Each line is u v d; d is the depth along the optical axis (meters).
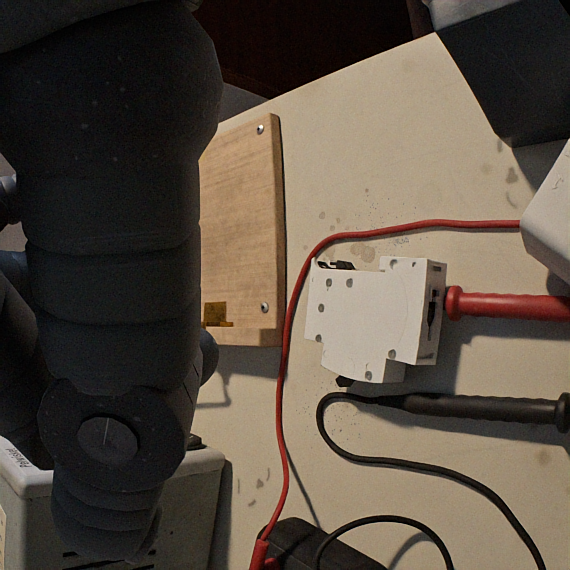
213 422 0.370
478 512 0.184
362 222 0.251
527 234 0.139
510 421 0.167
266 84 0.629
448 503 0.200
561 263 0.131
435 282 0.193
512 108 0.142
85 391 0.051
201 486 0.340
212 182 0.355
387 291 0.212
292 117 0.293
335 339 0.246
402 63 0.215
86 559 0.305
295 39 0.655
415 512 0.216
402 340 0.203
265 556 0.251
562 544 0.144
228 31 0.594
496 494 0.176
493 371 0.184
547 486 0.155
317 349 0.283
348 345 0.237
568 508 0.144
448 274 0.205
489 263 0.185
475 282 0.192
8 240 0.452
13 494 0.293
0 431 0.071
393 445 0.232
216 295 0.354
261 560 0.250
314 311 0.263
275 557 0.262
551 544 0.149
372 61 0.233
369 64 0.235
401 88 0.219
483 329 0.189
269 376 0.319
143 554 0.068
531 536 0.158
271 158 0.301
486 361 0.187
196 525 0.343
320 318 0.258
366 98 0.240
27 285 0.115
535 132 0.145
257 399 0.328
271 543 0.266
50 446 0.057
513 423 0.173
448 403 0.195
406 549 0.218
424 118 0.209
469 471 0.191
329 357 0.250
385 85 0.227
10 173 0.451
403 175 0.225
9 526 0.302
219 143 0.346
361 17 0.741
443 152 0.202
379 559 0.233
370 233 0.243
